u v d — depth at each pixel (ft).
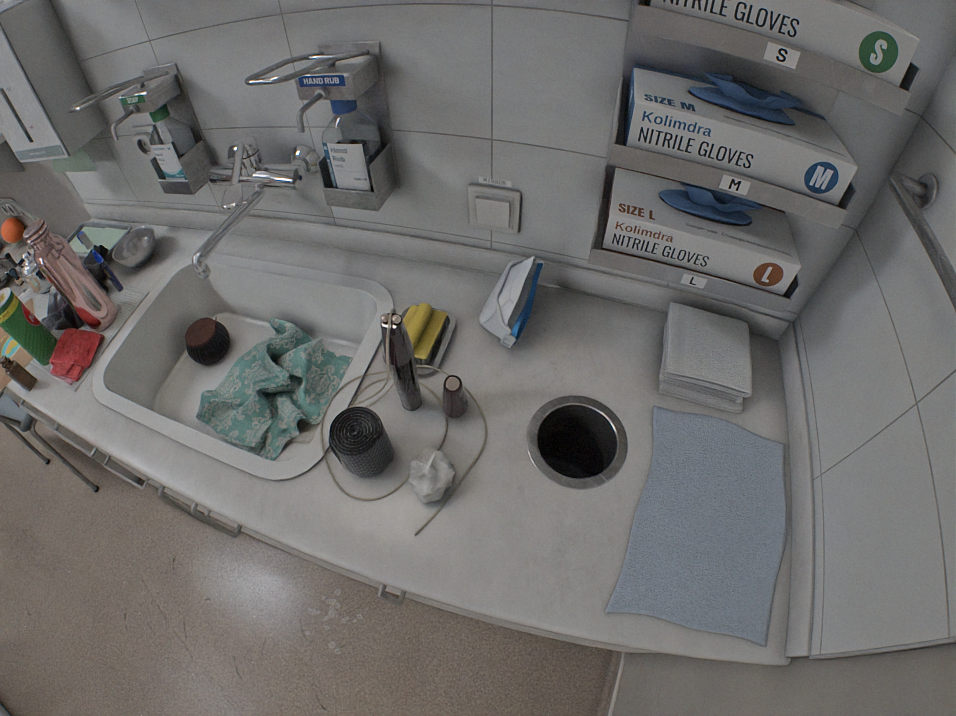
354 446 1.749
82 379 2.258
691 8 0.927
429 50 1.647
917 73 0.751
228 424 2.593
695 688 2.079
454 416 2.070
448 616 4.067
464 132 1.946
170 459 1.977
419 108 1.896
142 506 4.644
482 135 1.934
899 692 0.783
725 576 1.611
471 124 1.902
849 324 1.613
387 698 3.589
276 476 1.920
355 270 2.677
